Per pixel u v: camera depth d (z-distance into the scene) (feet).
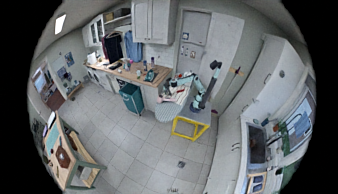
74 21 1.890
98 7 2.269
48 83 4.668
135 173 3.484
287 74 1.127
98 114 5.824
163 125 5.955
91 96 7.097
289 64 0.887
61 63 4.036
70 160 1.071
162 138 5.282
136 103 5.288
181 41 4.166
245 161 1.820
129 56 5.870
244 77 3.927
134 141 4.908
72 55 5.321
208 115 3.618
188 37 3.878
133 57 5.810
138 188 2.827
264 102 2.360
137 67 5.466
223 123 5.092
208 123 3.336
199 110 3.602
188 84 4.202
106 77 6.007
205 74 4.219
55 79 3.689
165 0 2.128
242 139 2.462
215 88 4.050
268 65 1.852
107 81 6.363
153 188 2.977
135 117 6.176
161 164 4.098
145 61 4.634
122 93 4.715
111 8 3.361
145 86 4.739
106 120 5.604
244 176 1.414
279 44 0.984
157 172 3.726
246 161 1.809
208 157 4.441
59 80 4.402
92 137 4.365
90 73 7.156
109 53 4.841
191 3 2.543
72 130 3.471
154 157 4.362
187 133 5.638
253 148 2.719
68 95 5.677
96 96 7.181
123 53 6.187
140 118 6.166
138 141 4.951
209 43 3.229
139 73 4.610
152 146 4.840
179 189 3.026
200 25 3.216
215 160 3.801
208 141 5.238
